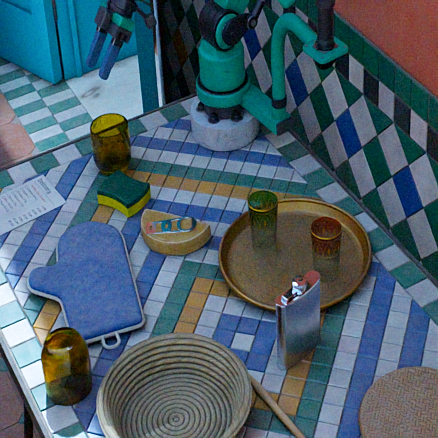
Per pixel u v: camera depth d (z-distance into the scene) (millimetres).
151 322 1942
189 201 2183
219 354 1806
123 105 3915
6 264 2079
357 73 2123
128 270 2012
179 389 1809
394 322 1906
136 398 1798
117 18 2049
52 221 2164
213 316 1944
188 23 2823
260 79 2523
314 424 1752
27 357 1899
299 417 1767
